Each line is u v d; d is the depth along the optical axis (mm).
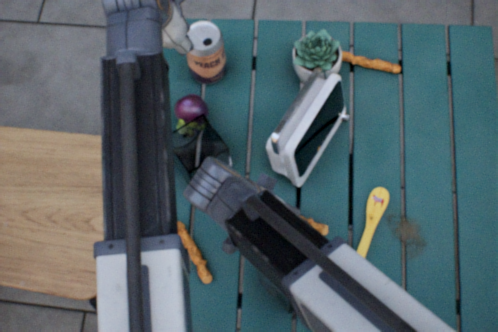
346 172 1544
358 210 1515
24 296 2227
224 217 1186
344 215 1512
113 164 965
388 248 1485
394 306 965
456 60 1626
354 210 1515
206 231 1510
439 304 1441
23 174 1862
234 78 1629
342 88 1611
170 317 884
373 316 961
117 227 935
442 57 1630
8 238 1804
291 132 1466
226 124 1591
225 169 1236
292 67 1633
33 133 1900
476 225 1494
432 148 1556
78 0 2589
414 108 1589
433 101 1593
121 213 941
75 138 1891
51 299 2221
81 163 1866
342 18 2524
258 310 1451
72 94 2460
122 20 1050
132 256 881
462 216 1502
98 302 895
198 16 2547
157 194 949
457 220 1502
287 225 1064
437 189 1524
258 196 1129
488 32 1648
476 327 1423
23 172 1864
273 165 1514
